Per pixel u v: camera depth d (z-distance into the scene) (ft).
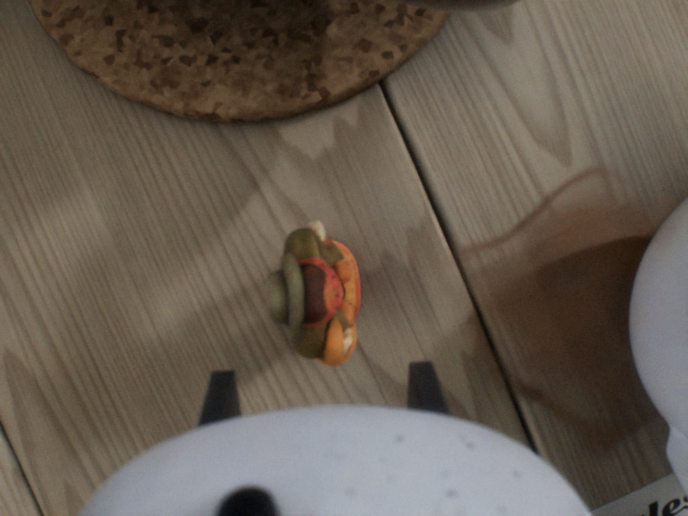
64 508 0.581
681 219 0.440
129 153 0.575
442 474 0.181
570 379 0.573
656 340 0.436
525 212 0.571
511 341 0.573
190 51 0.543
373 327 0.575
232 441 0.199
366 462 0.182
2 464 0.581
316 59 0.542
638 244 0.568
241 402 0.577
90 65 0.544
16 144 0.576
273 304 0.357
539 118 0.570
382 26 0.541
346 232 0.574
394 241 0.573
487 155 0.571
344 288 0.551
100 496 0.204
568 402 0.574
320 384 0.576
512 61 0.570
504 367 0.579
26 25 0.574
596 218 0.568
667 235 0.449
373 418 0.208
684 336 0.409
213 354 0.577
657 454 0.573
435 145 0.572
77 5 0.543
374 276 0.574
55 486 0.581
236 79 0.543
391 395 0.575
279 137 0.573
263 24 0.542
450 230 0.575
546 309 0.570
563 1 0.568
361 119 0.572
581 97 0.569
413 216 0.573
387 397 0.575
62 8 0.544
